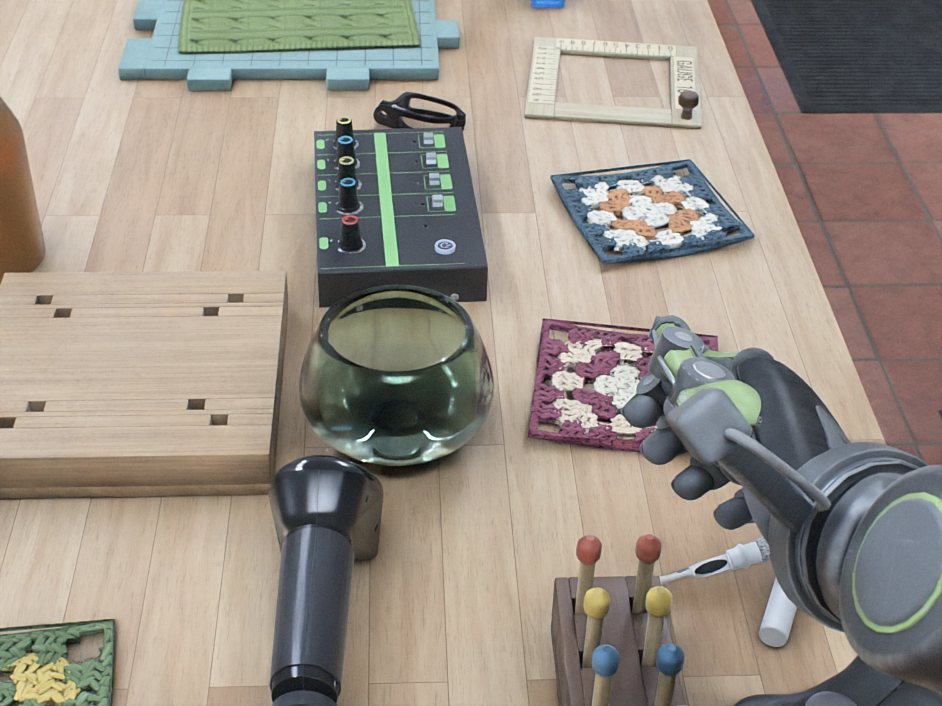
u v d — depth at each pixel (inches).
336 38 52.43
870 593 17.08
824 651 31.44
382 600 32.29
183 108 49.49
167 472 34.19
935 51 127.87
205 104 49.74
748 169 47.18
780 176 111.13
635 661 28.97
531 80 51.25
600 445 36.46
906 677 16.63
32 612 31.79
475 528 34.11
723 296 41.63
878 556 17.18
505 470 35.70
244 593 32.36
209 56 51.49
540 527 34.19
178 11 54.25
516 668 30.88
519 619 31.95
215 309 38.50
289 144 47.76
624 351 39.21
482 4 56.45
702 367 22.90
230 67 50.88
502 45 53.74
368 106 49.89
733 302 41.41
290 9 54.16
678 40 54.39
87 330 37.51
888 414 89.27
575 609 30.17
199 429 34.60
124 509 34.34
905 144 115.29
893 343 94.95
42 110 49.16
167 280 39.32
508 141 48.24
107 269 41.98
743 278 42.35
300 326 40.07
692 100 48.74
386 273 40.26
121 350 36.90
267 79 51.18
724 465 17.92
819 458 19.77
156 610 31.92
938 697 27.35
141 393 35.59
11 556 33.08
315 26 53.08
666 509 34.76
